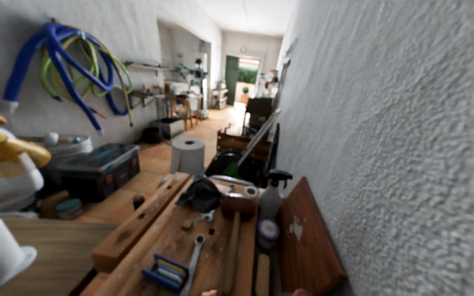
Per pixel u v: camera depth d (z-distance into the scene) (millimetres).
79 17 1707
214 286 377
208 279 387
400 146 231
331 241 344
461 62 192
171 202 575
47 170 1537
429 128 203
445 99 196
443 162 184
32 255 521
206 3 3740
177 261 411
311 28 1020
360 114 324
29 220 622
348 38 465
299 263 397
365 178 278
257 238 529
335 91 468
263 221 537
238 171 1197
